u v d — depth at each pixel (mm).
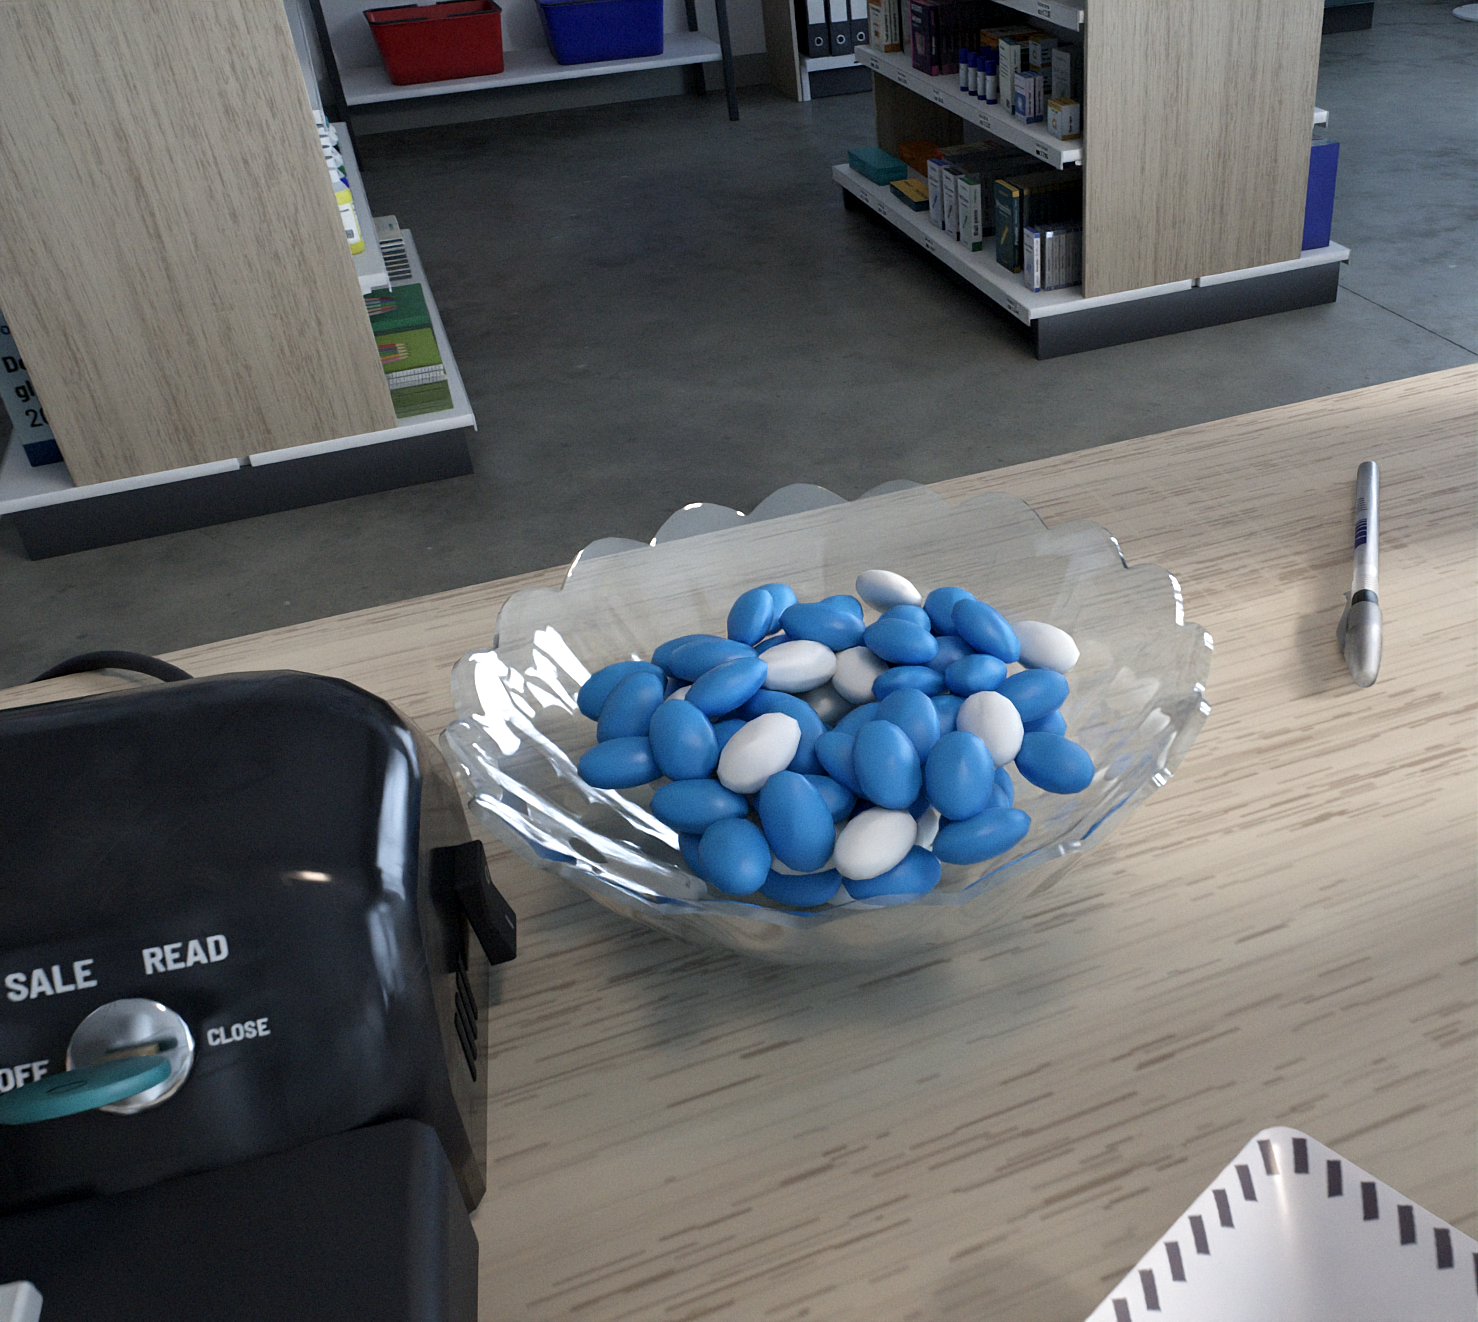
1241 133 3053
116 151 2299
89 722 299
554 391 3108
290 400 2589
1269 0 2926
